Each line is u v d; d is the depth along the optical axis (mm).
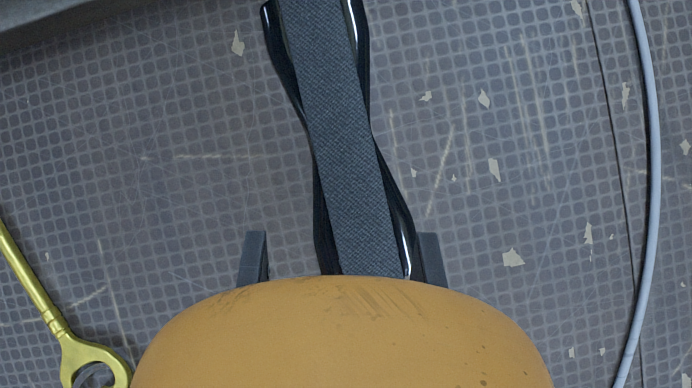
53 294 185
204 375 71
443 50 172
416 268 114
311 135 170
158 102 178
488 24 170
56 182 182
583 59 169
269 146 177
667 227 172
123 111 179
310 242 179
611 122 171
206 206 180
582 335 177
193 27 175
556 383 178
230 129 177
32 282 180
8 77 180
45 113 180
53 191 182
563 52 169
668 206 171
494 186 174
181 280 182
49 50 178
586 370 177
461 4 170
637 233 173
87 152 180
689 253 172
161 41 176
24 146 181
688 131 169
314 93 169
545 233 174
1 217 184
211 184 179
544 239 175
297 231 179
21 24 157
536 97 171
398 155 175
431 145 174
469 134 173
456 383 68
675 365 176
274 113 176
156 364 79
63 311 186
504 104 172
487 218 175
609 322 176
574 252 174
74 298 185
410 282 86
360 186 171
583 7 168
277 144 177
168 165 179
